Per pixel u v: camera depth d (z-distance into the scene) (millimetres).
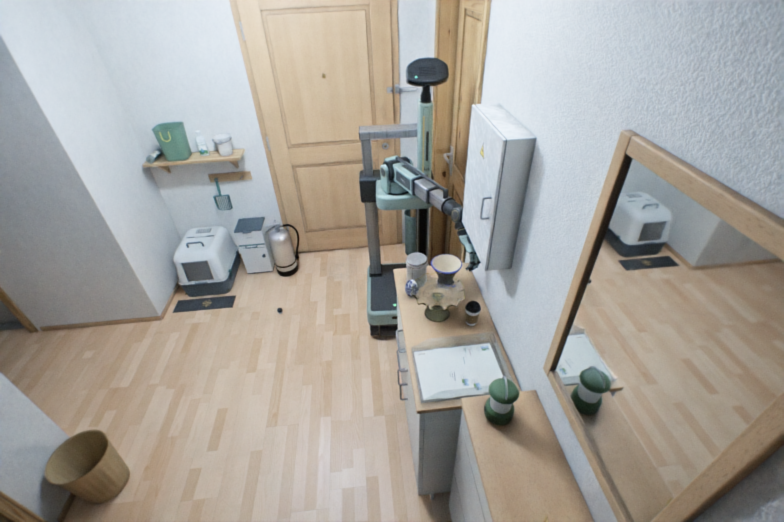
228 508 1965
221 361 2702
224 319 3022
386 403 2408
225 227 3451
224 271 3161
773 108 499
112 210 2557
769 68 499
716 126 580
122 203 2670
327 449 2191
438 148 2759
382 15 2564
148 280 2904
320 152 3092
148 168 3038
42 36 2093
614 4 778
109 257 2650
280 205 3359
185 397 2484
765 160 514
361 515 1922
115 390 2541
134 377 2617
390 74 2791
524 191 1284
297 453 2178
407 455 2150
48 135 2134
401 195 2269
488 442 1201
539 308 1261
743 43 529
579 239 986
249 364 2675
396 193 2271
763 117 512
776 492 537
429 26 2584
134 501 2004
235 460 2156
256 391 2504
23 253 2565
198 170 3110
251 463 2141
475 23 1989
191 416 2377
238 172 3136
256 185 3239
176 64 2642
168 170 3054
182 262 3217
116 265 2695
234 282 3370
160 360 2725
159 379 2599
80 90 2352
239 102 2831
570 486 1093
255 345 2807
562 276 1091
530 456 1162
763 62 506
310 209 3396
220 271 3121
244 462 2146
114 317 2981
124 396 2503
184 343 2842
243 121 2915
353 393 2471
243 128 2946
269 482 2059
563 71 989
